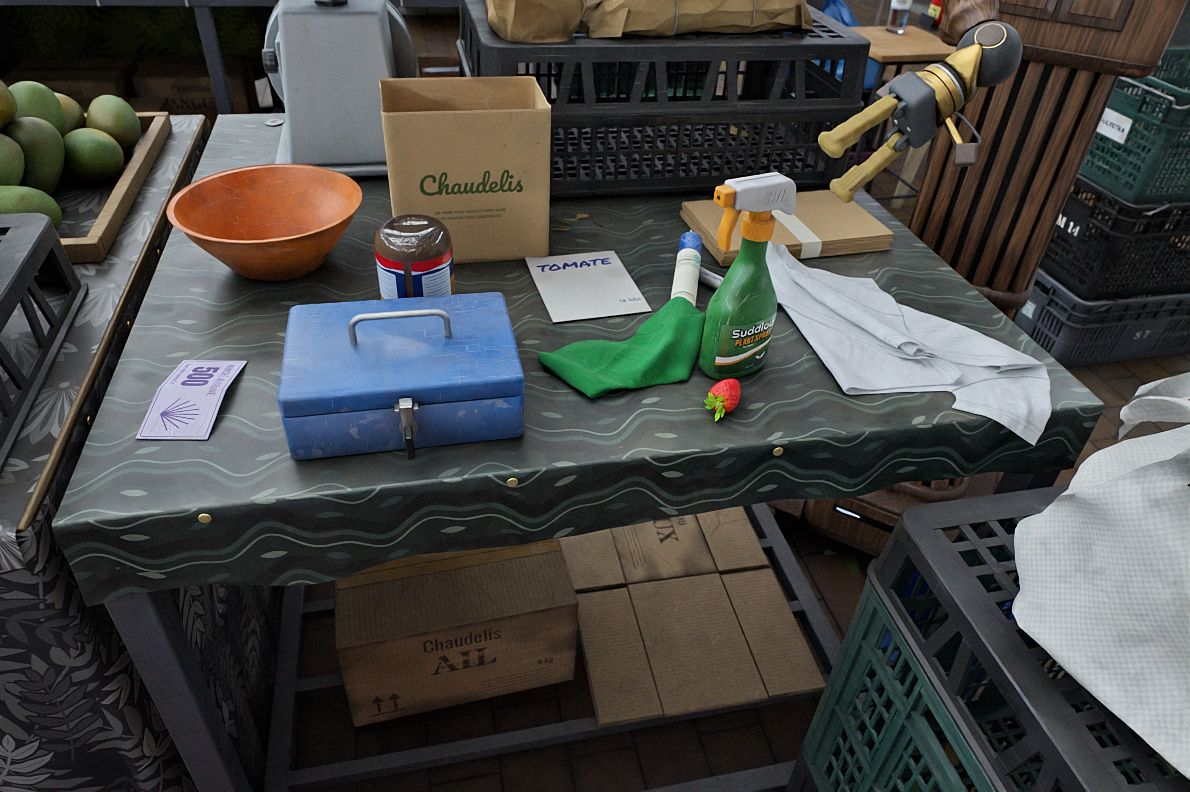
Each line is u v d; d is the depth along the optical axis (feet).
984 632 2.383
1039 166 4.614
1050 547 2.274
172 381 2.718
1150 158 7.050
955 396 2.937
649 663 4.842
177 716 2.863
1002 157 4.666
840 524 5.948
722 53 3.809
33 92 3.753
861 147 9.100
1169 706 2.022
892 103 3.051
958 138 3.114
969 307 3.457
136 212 3.728
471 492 2.506
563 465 2.542
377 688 4.292
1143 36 4.032
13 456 2.442
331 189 3.537
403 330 2.648
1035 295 8.427
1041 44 4.257
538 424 2.695
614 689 4.686
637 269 3.562
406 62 4.332
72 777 2.855
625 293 3.377
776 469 2.759
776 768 4.402
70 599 2.461
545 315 3.227
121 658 2.749
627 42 3.727
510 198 3.385
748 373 2.963
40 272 3.154
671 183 4.156
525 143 3.258
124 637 2.570
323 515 2.431
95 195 3.842
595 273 3.497
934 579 2.573
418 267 2.843
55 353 2.828
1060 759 2.104
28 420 2.572
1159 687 2.039
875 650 2.964
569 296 3.339
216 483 2.403
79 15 10.971
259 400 2.715
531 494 2.571
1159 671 2.039
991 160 4.769
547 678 4.674
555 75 4.928
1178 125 6.812
